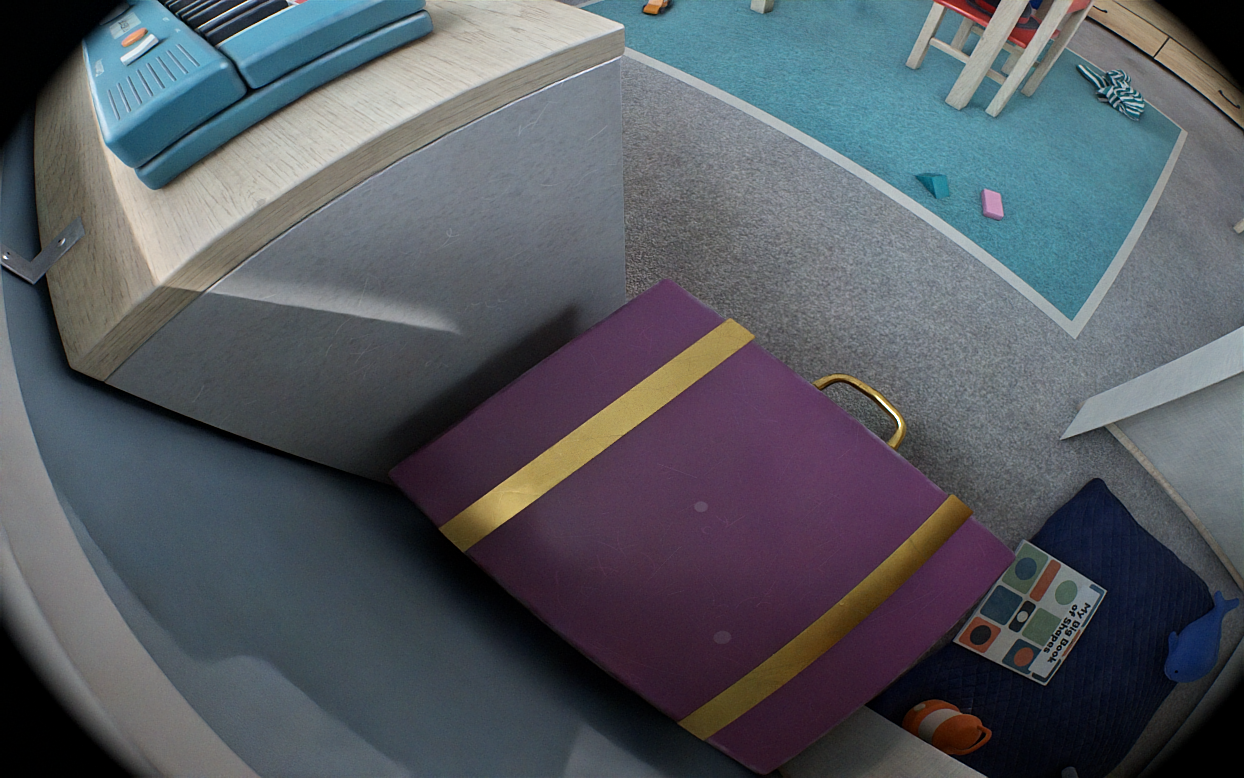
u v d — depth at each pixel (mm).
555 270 531
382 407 517
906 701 722
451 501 498
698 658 452
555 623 462
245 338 314
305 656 236
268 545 315
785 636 459
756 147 1115
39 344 215
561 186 421
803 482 508
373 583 407
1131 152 1202
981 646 741
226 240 245
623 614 466
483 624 527
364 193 292
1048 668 718
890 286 1000
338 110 269
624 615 466
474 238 405
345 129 263
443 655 380
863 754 462
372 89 275
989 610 763
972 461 886
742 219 1044
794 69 1220
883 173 1094
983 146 1147
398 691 276
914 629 458
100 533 173
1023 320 983
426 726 258
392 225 333
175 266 233
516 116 320
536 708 405
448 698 315
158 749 93
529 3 309
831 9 1361
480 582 677
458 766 236
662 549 487
